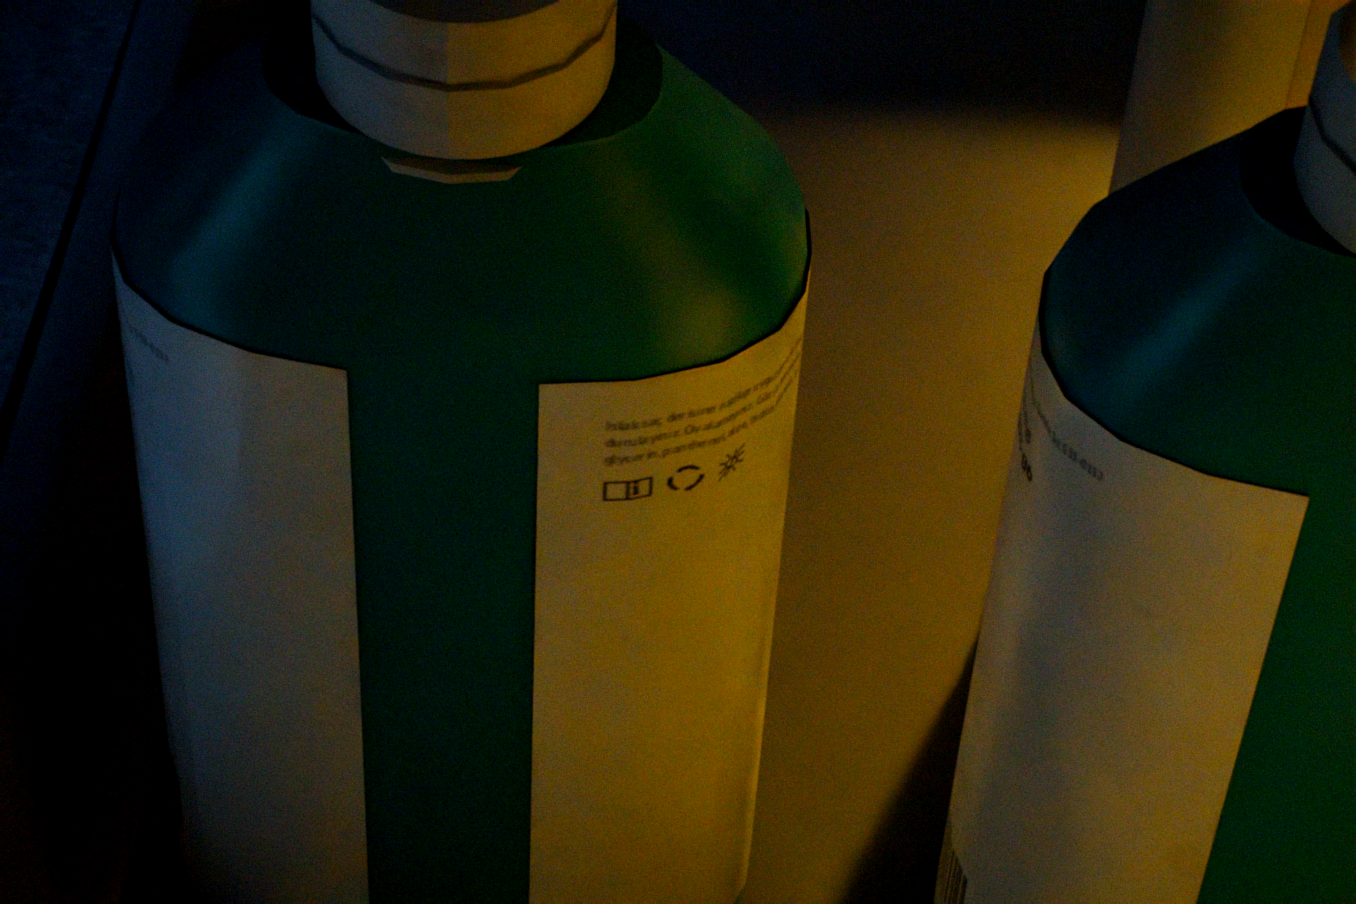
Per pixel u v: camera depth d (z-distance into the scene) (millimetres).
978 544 504
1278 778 368
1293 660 352
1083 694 367
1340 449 329
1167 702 362
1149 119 433
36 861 438
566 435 345
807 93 577
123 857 456
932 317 539
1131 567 349
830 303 540
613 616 369
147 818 461
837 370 529
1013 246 552
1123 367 335
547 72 322
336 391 342
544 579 363
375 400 343
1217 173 335
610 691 379
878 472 514
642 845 404
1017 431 363
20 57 1918
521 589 364
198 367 346
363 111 327
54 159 1858
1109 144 571
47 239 1812
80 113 1886
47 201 1834
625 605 367
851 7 595
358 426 346
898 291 543
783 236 346
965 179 563
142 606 483
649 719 385
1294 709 358
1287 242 326
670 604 370
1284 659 353
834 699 482
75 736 455
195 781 408
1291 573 342
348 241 333
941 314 540
